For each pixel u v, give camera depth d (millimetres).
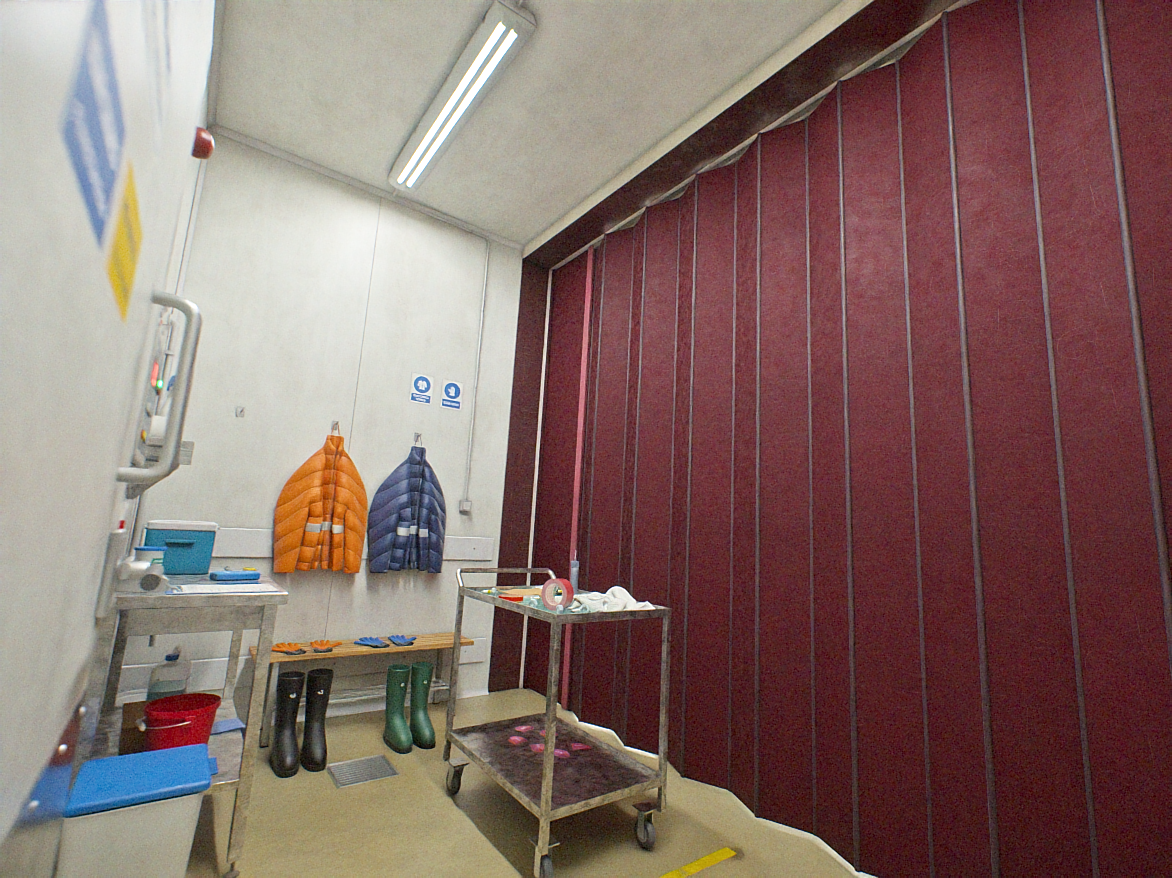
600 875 1893
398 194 3808
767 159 2807
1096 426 1657
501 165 3444
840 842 2066
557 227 4016
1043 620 1703
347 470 3374
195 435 3027
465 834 2099
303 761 2593
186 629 1981
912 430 2115
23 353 333
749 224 2867
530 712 3521
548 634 3907
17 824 549
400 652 3542
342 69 2770
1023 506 1775
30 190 299
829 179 2509
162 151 745
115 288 581
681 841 2129
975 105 2048
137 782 1437
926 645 1972
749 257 2834
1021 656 1715
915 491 2075
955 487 1917
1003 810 1677
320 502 3214
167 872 1413
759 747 2362
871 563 2116
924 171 2184
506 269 4329
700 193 3169
